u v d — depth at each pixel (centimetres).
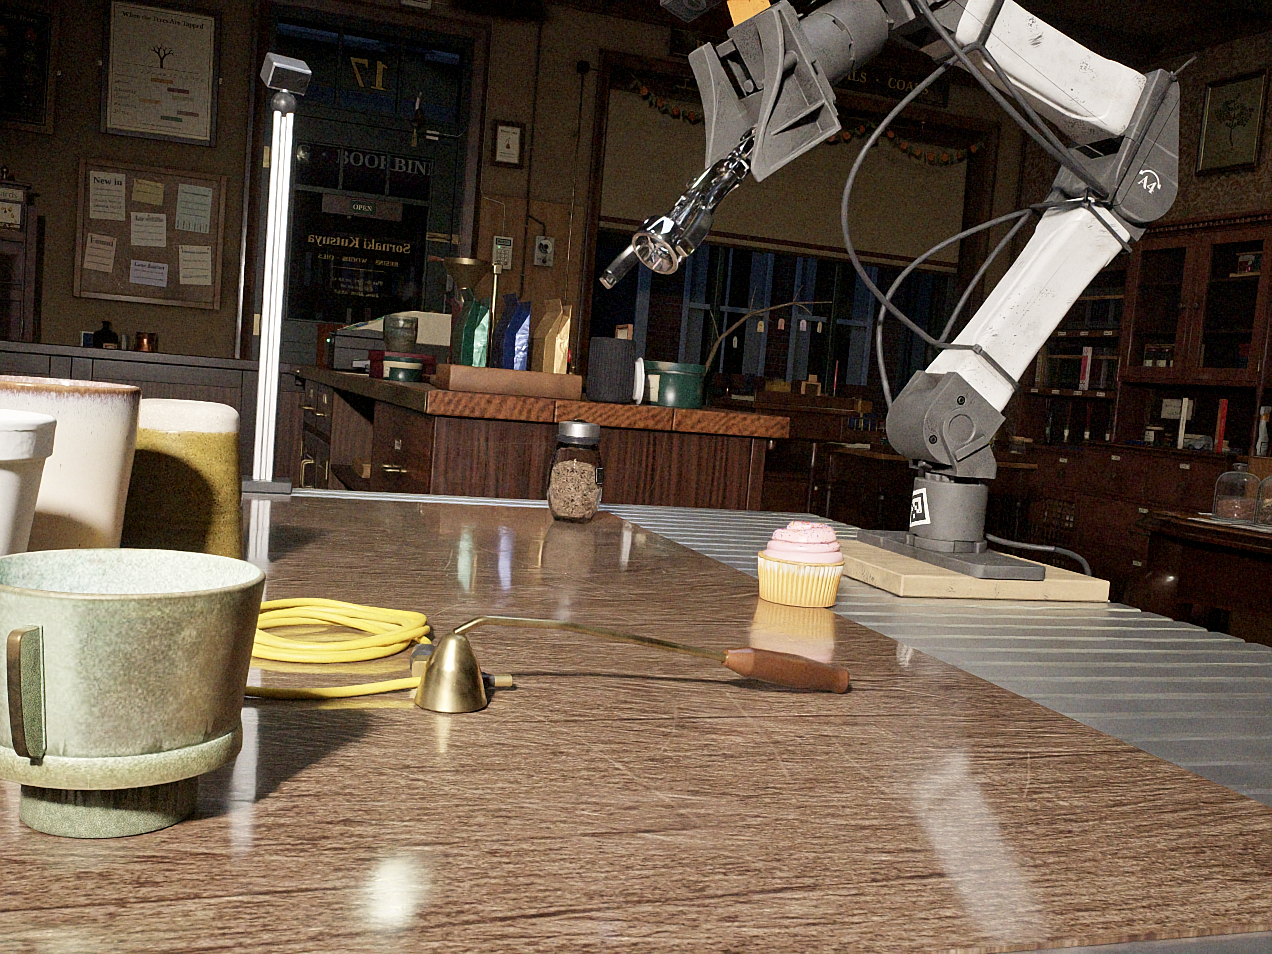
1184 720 62.1
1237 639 87.6
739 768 47.5
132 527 73.8
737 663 58.0
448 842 37.8
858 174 709.1
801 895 36.0
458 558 93.5
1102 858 41.1
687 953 31.7
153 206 562.5
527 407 206.3
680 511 143.6
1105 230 103.3
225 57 567.9
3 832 35.7
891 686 63.4
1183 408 557.0
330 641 62.9
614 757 47.6
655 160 663.5
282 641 59.3
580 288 640.4
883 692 61.9
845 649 71.7
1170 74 101.8
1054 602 97.7
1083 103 102.3
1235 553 249.7
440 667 51.9
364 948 30.5
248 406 463.4
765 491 642.0
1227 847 43.2
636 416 213.4
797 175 694.9
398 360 264.3
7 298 508.2
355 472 315.9
